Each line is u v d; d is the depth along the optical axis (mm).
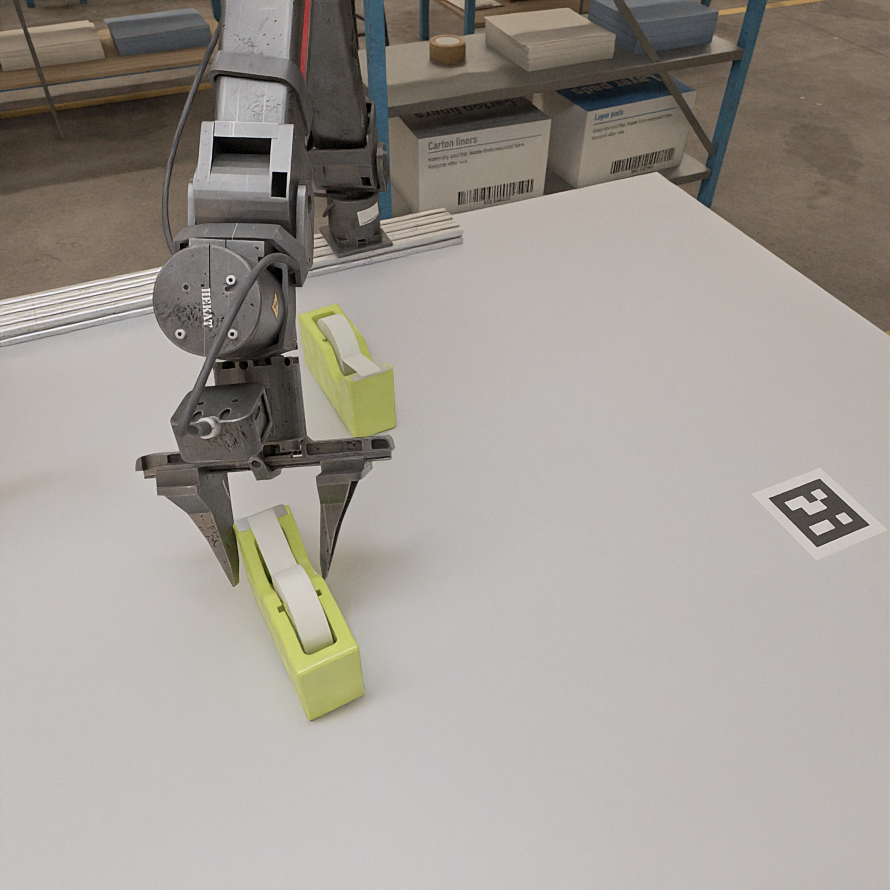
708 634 570
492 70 2270
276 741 508
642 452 704
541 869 455
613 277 912
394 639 563
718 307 871
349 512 649
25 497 655
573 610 583
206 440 421
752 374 787
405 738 511
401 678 541
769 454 705
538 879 451
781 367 796
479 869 455
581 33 2311
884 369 796
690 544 630
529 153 2423
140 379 768
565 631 570
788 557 622
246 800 481
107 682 536
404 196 2517
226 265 423
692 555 622
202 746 505
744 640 567
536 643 562
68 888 445
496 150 2372
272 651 555
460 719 520
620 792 488
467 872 453
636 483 677
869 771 499
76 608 578
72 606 579
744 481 680
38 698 527
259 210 476
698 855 462
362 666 547
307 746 506
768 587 600
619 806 481
